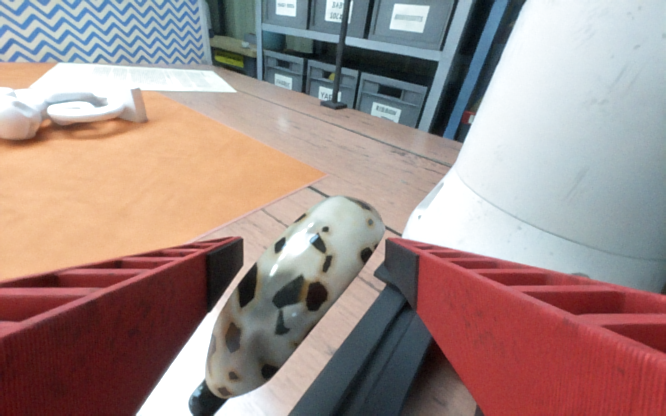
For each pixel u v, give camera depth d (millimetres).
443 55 817
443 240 159
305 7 1070
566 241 118
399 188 392
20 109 341
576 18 98
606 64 93
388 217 323
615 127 96
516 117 122
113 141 395
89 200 274
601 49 93
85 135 400
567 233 117
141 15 891
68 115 369
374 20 920
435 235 166
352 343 143
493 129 135
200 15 1025
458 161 169
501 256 134
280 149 456
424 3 815
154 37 945
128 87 438
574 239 116
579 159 105
